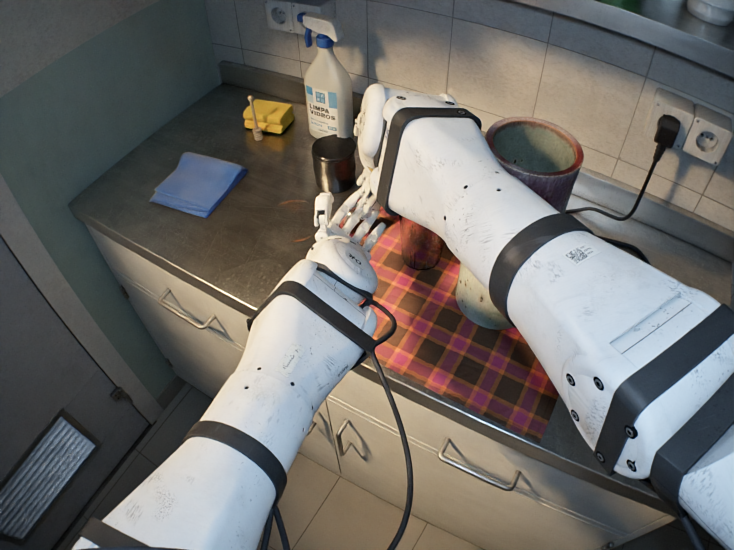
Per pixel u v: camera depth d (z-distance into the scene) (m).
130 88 1.026
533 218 0.334
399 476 1.079
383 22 0.919
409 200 0.433
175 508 0.284
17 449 1.055
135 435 1.521
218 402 0.372
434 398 0.685
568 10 0.513
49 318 1.054
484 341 0.741
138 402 1.473
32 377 1.051
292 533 1.363
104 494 1.411
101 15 0.864
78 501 1.336
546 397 0.678
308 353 0.421
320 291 0.469
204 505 0.290
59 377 1.138
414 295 0.798
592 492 0.679
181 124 1.128
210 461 0.320
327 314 0.447
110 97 0.986
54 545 1.279
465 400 0.681
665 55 0.675
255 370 0.394
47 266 0.995
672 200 0.848
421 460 0.930
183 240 0.884
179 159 1.039
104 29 0.888
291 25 0.965
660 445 0.219
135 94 1.047
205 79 1.229
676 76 0.688
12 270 0.913
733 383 0.223
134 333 1.362
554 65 0.803
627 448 0.241
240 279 0.825
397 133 0.422
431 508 1.150
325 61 0.916
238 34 1.125
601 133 0.844
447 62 0.914
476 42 0.852
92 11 0.840
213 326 1.004
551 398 0.677
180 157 1.044
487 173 0.379
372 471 1.158
